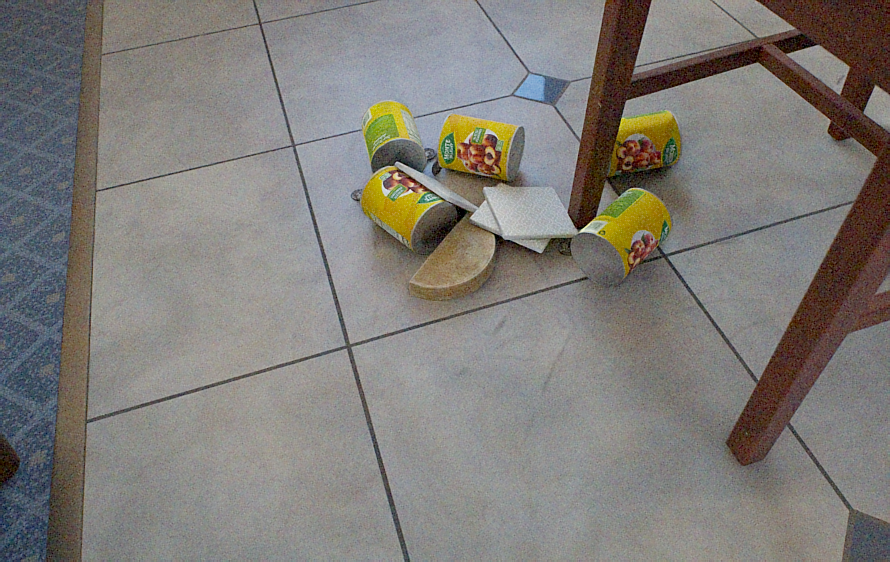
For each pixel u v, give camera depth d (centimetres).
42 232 97.9
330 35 130.8
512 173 99.6
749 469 70.0
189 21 136.8
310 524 68.1
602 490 69.2
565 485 69.7
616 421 74.2
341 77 121.0
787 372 60.0
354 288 88.3
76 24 138.0
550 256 90.6
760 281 86.3
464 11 134.7
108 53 130.0
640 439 72.7
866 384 75.9
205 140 110.6
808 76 79.6
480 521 67.6
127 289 89.9
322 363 80.8
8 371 82.0
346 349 82.0
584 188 87.9
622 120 96.7
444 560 65.3
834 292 53.2
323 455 73.0
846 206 94.4
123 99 119.4
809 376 60.0
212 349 82.9
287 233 95.6
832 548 64.5
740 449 68.9
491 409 75.8
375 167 97.6
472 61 122.6
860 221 49.5
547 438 73.2
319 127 111.6
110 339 84.6
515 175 101.5
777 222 93.0
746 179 98.9
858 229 49.8
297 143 109.0
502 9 134.6
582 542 65.9
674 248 90.6
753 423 66.0
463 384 78.1
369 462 72.3
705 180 99.1
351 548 66.4
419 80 119.3
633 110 111.0
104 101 119.3
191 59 127.2
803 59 118.7
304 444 74.0
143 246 95.1
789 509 67.1
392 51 126.0
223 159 107.1
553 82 117.1
